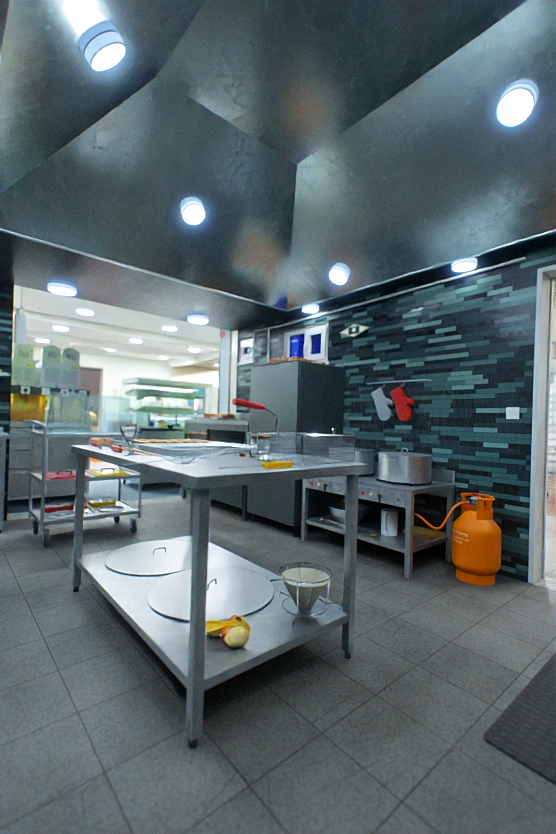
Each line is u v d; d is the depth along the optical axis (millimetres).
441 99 2177
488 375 2920
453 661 1761
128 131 2378
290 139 2620
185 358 12074
